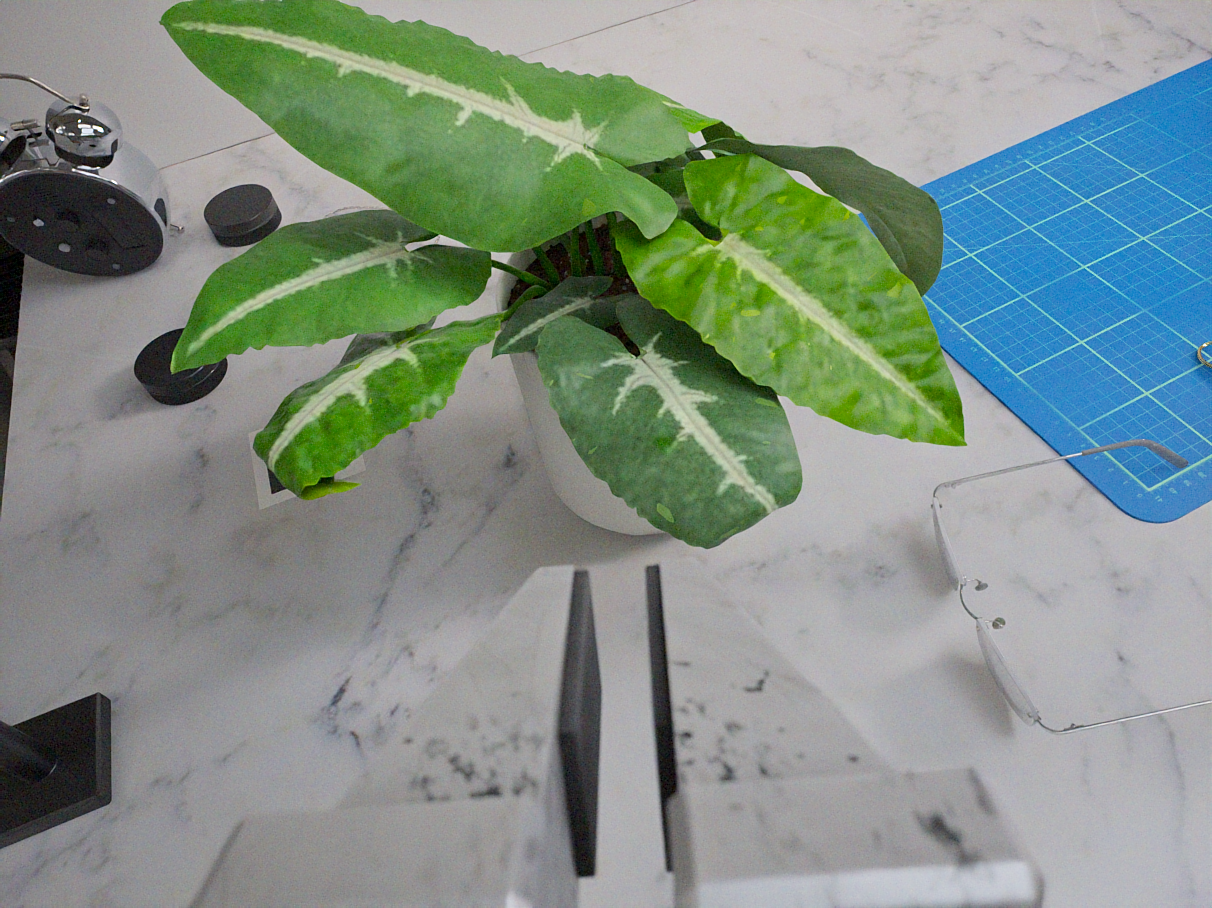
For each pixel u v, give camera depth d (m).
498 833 0.062
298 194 0.742
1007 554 0.456
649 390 0.333
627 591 0.470
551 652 0.093
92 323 0.669
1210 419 0.489
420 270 0.356
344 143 0.316
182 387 0.590
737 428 0.319
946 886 0.056
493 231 0.339
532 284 0.413
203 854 0.412
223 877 0.061
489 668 0.091
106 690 0.473
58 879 0.414
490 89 0.340
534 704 0.084
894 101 0.717
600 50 0.828
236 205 0.705
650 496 0.318
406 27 0.340
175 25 0.306
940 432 0.340
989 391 0.522
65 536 0.543
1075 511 0.466
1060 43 0.739
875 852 0.058
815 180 0.412
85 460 0.581
